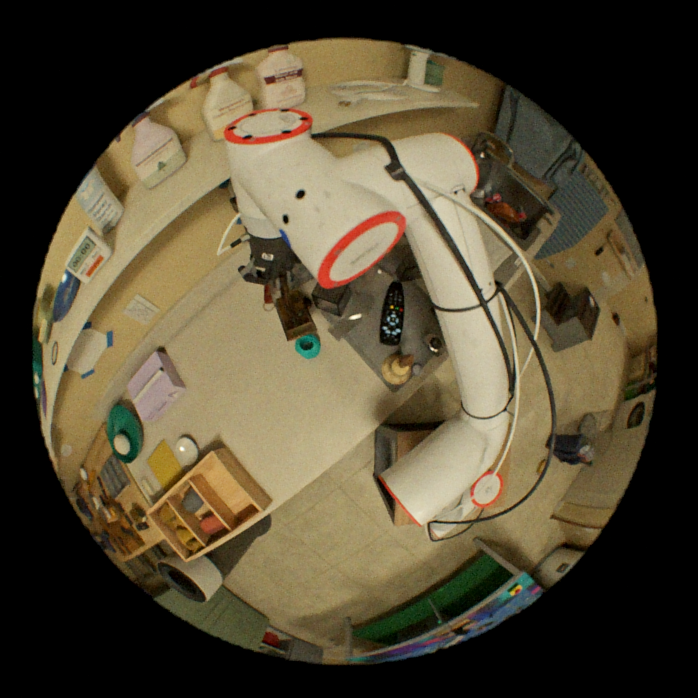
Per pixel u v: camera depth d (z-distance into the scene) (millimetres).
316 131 288
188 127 261
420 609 1024
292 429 677
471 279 209
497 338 255
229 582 1246
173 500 562
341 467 1500
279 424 679
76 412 481
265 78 200
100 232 243
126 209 249
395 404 694
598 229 886
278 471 650
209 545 511
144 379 623
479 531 1375
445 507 333
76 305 214
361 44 179
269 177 156
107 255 217
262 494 609
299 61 179
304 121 156
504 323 1714
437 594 1061
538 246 832
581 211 911
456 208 186
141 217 241
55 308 195
